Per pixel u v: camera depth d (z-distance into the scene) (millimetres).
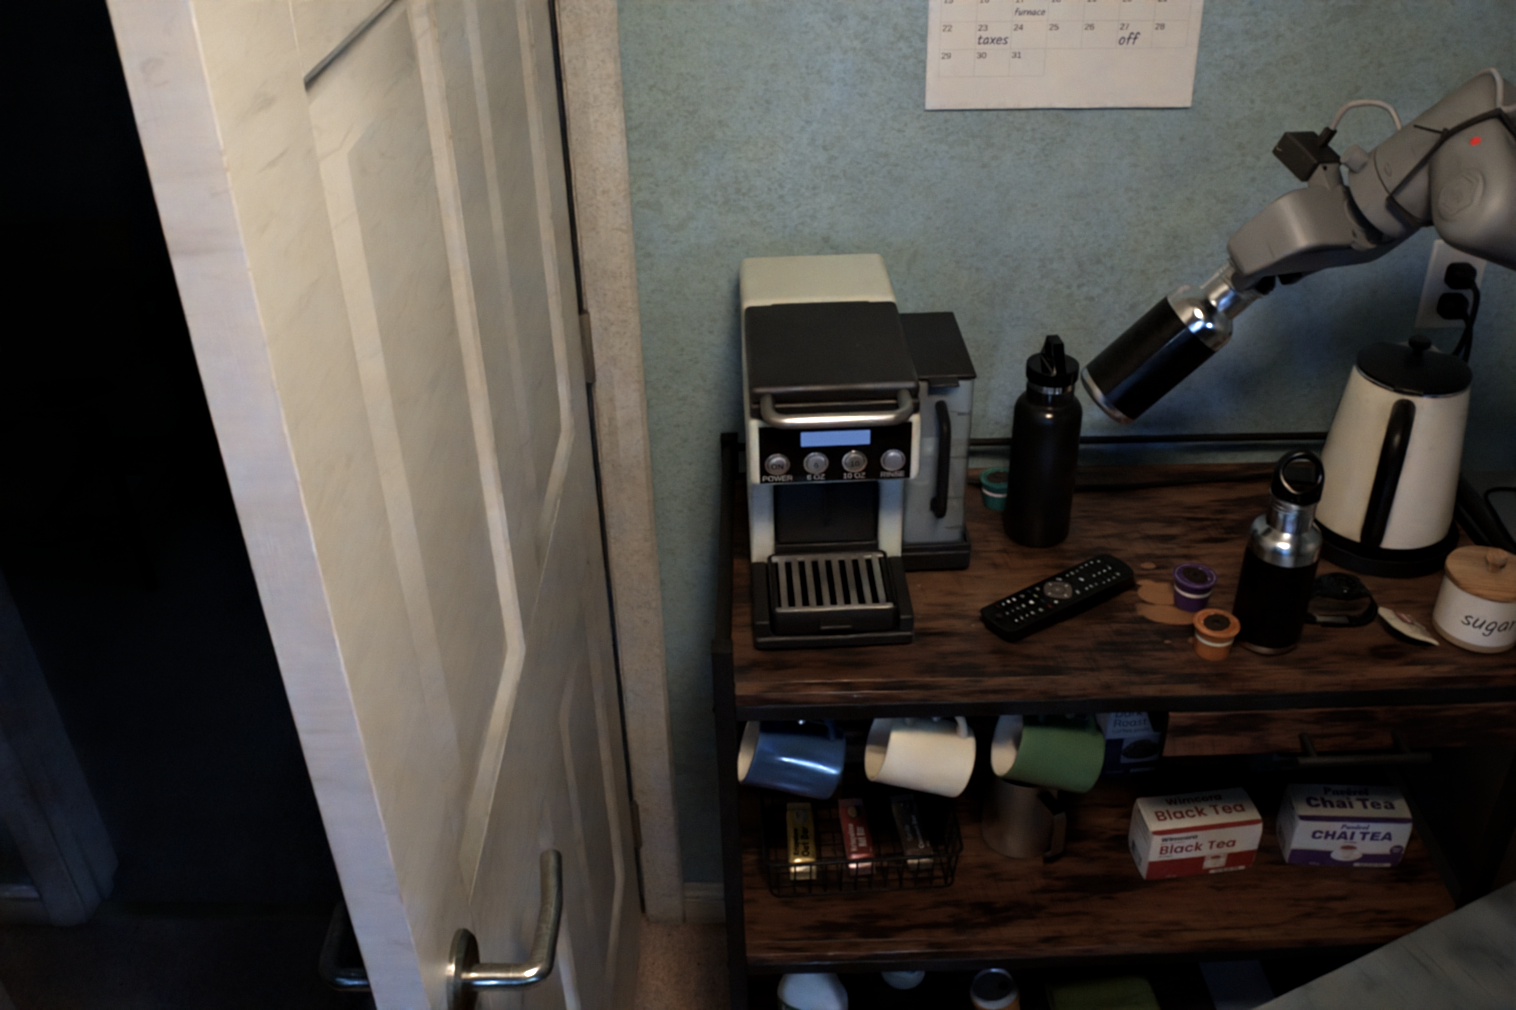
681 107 1465
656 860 2066
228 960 2094
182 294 584
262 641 2783
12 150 2904
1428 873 1594
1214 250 1555
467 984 903
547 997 1288
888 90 1456
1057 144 1488
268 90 601
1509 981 1166
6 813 2015
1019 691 1318
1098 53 1428
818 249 1554
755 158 1496
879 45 1430
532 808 1221
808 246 1552
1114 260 1562
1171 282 1577
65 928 2148
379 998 840
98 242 2920
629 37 1425
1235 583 1452
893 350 1284
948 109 1468
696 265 1564
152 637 2800
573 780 1498
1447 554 1453
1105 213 1531
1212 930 1536
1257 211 1530
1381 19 1413
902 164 1501
